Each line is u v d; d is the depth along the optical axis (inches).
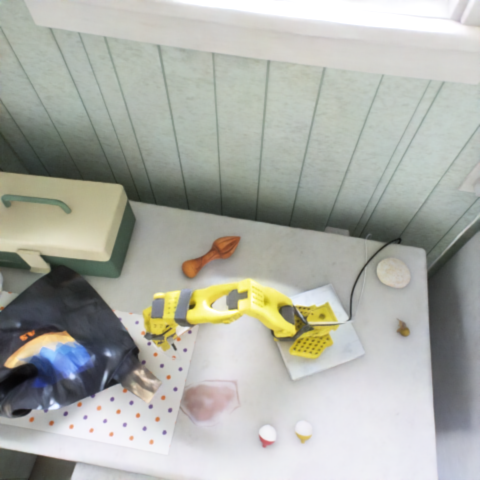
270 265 36.95
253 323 34.38
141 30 27.37
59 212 33.12
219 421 30.82
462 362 37.29
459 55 25.04
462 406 36.22
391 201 38.83
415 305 35.36
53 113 36.82
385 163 34.61
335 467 29.56
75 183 34.49
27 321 34.03
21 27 29.73
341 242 38.18
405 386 32.21
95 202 33.63
